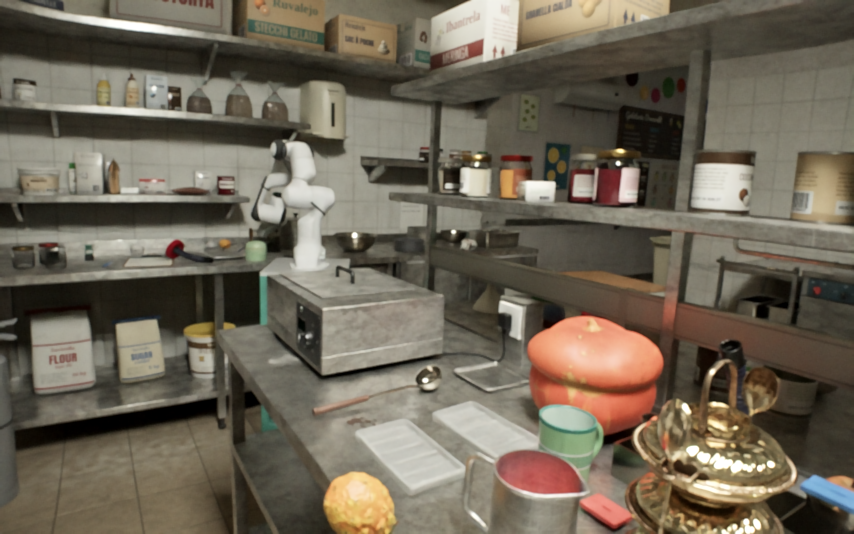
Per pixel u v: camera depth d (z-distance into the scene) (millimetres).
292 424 998
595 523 740
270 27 2934
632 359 918
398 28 3582
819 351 873
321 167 3613
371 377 1242
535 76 1358
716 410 590
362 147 3755
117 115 2750
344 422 1013
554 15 1170
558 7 1159
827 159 817
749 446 521
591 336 979
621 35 988
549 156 6453
